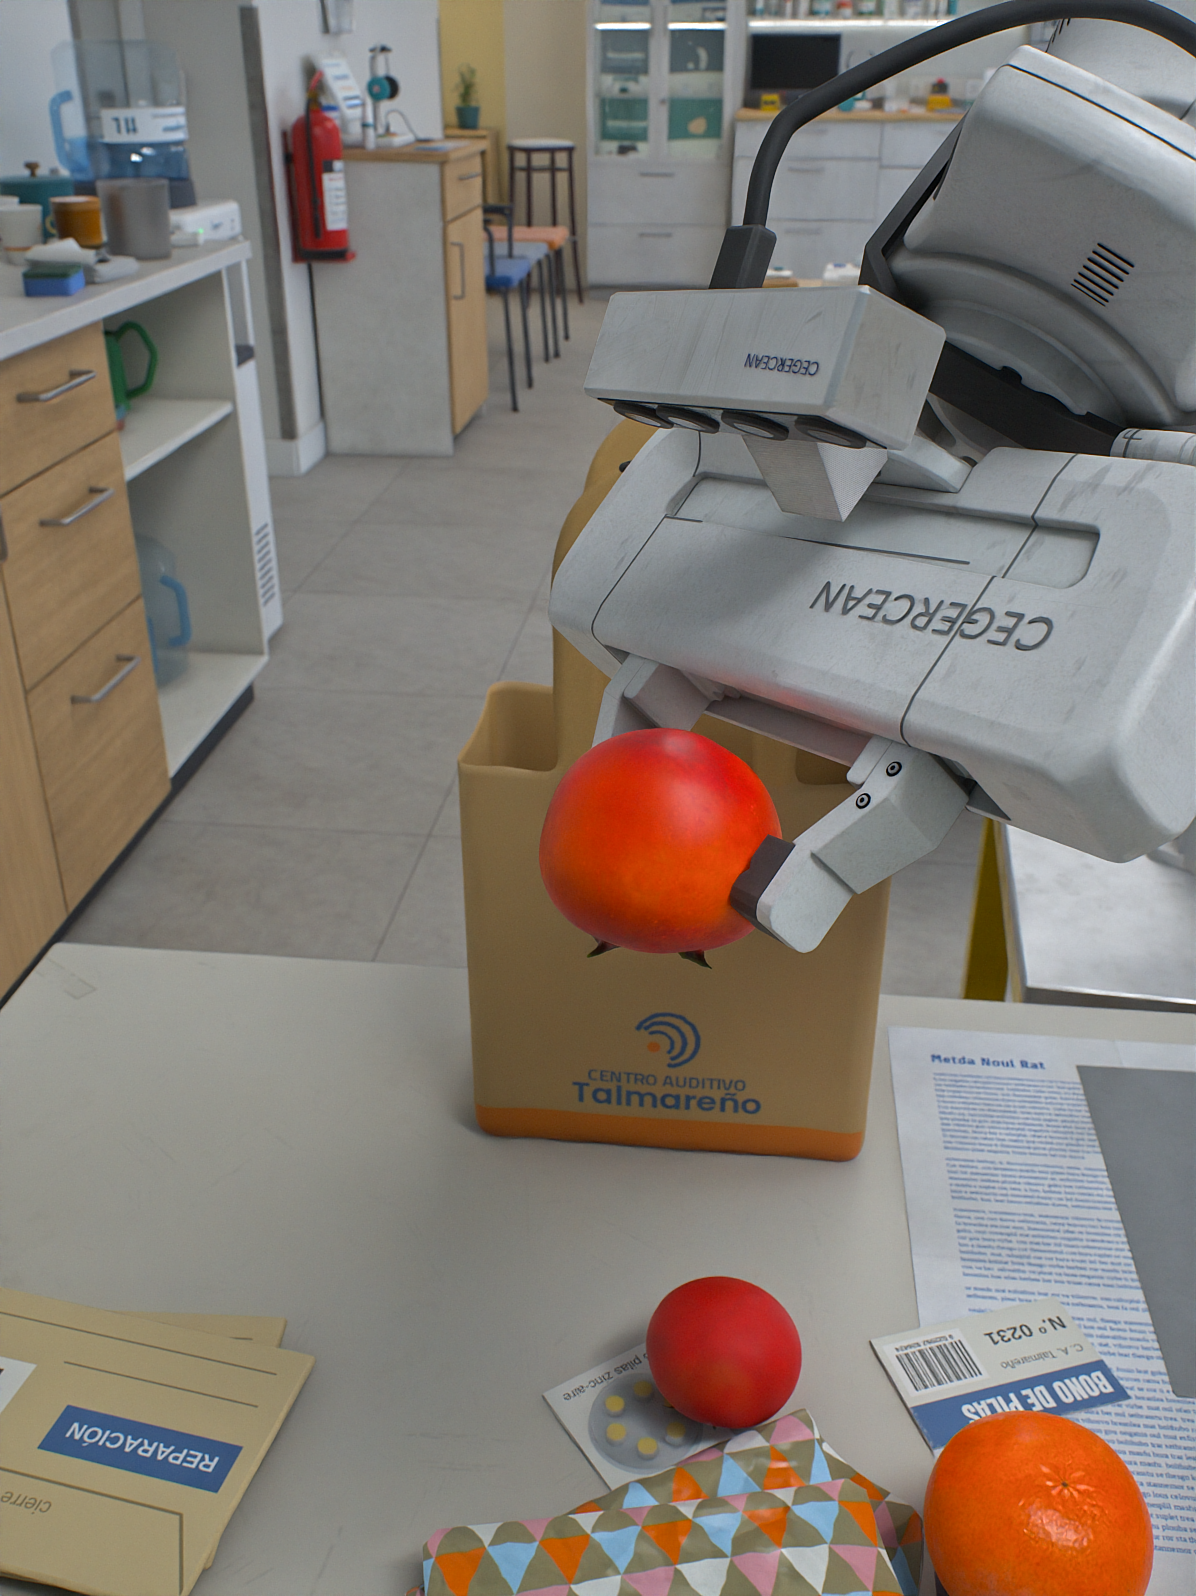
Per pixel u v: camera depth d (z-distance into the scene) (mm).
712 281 332
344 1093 740
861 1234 653
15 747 1953
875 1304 616
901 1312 613
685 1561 481
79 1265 637
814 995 652
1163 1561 512
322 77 4453
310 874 2422
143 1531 505
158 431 2546
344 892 2371
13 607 1930
